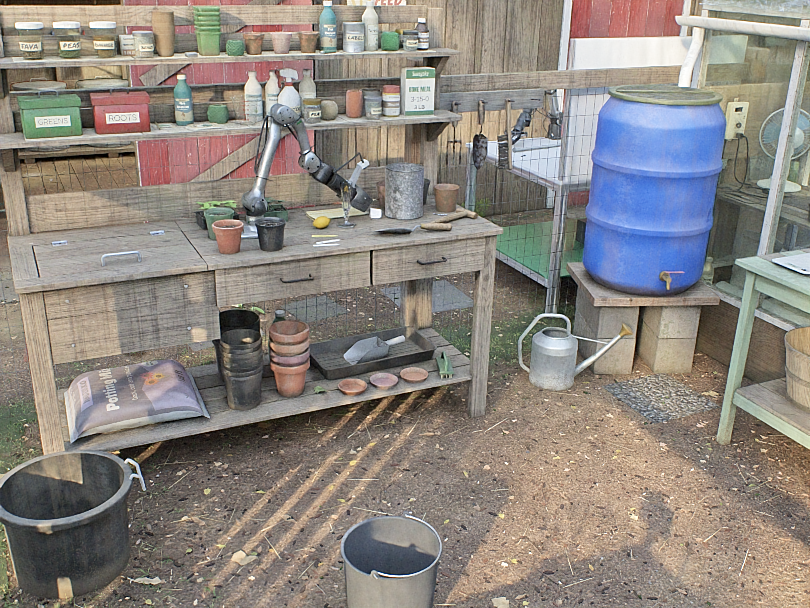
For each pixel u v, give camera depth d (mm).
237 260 3061
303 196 3707
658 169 3776
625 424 3788
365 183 3809
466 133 6369
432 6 5911
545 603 2731
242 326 3693
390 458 3488
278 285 3172
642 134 3758
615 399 3999
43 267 2949
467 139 6391
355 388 3596
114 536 2741
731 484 3374
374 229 3439
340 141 5973
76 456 2920
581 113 4424
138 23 3191
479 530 3068
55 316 2885
